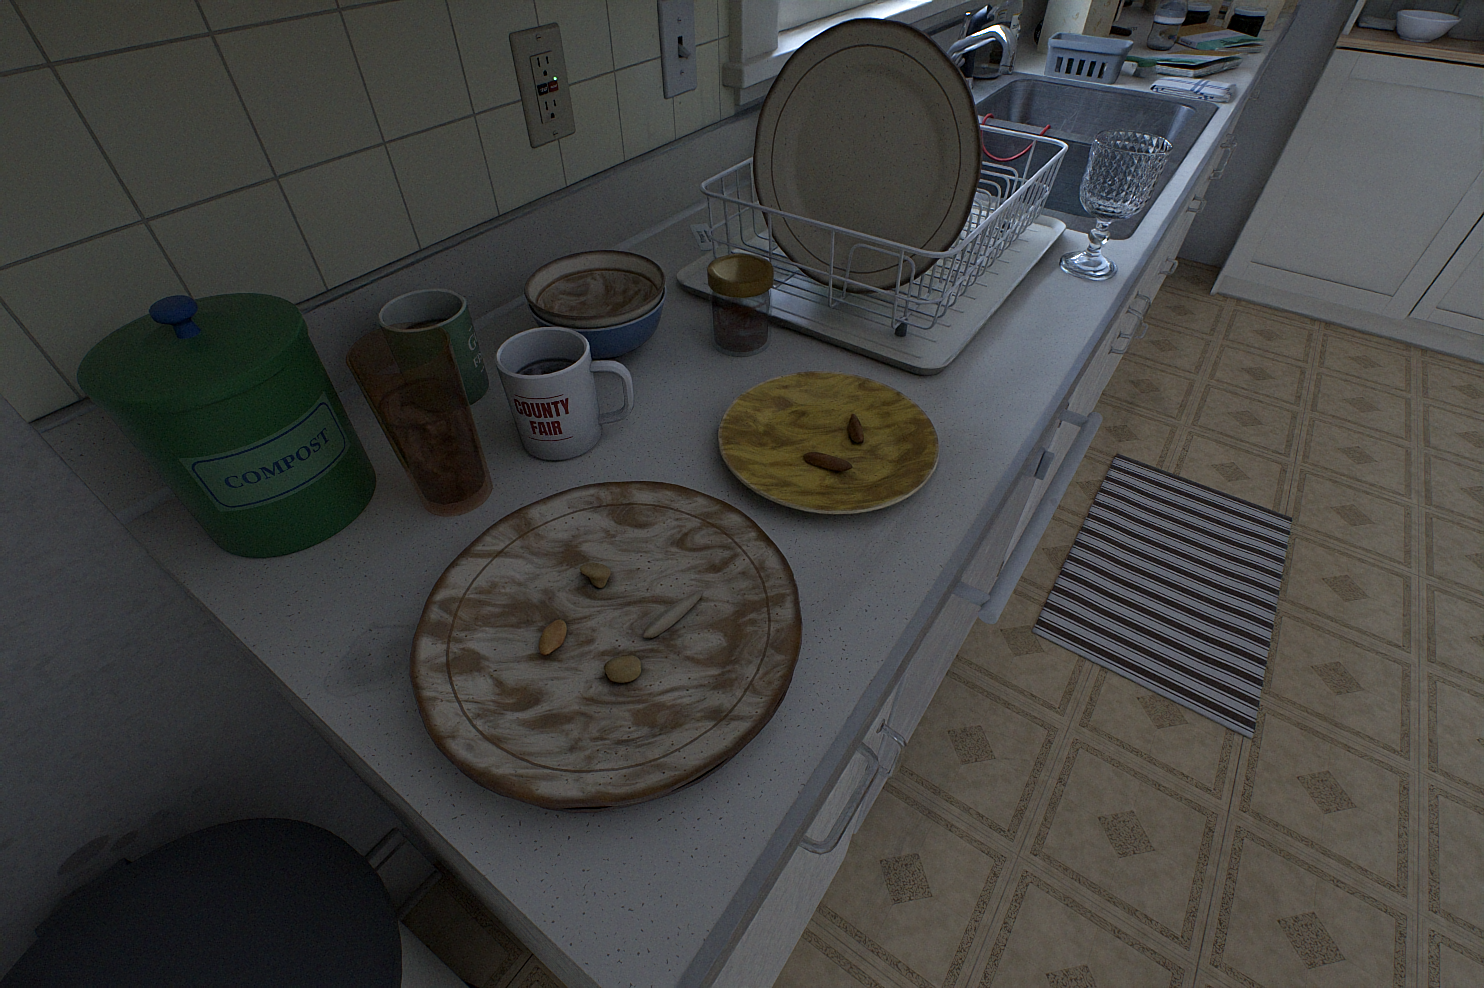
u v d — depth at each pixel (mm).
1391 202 2228
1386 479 1944
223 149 552
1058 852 1242
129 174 510
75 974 578
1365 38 2052
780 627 473
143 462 584
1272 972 1105
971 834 1265
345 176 637
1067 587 1661
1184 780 1333
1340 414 2160
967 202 685
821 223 718
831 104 733
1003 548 1255
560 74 775
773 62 1029
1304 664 1516
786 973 1112
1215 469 1977
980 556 939
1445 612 1612
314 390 519
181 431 460
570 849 397
